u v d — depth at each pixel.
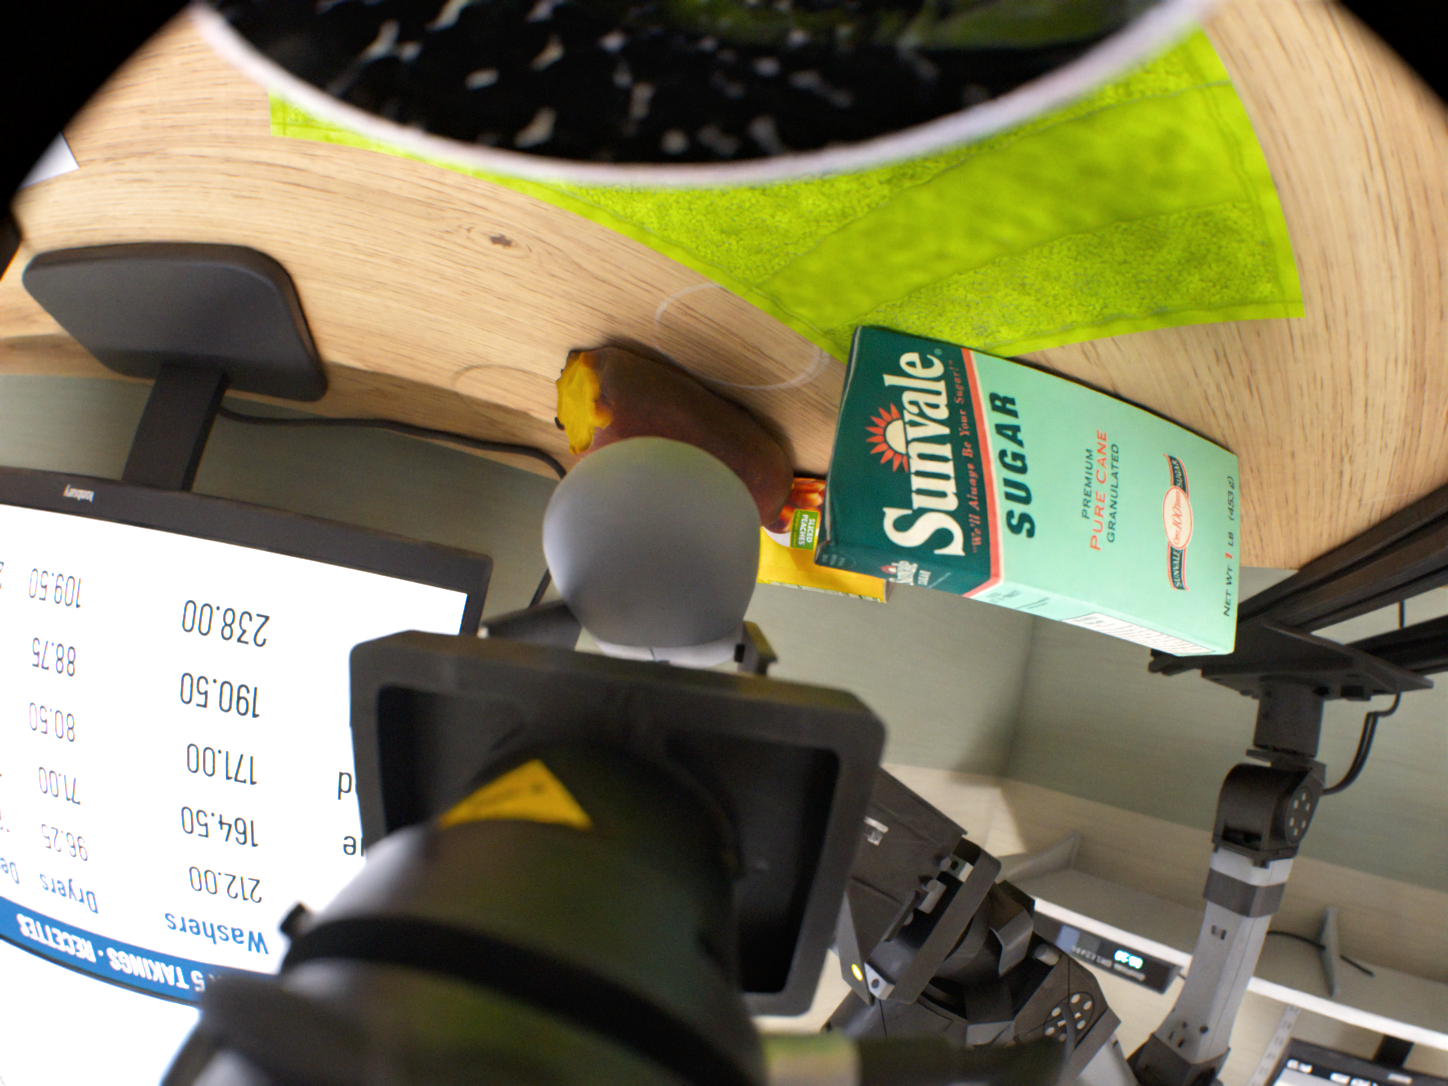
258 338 0.161
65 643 0.112
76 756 0.124
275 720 0.201
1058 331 0.138
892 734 0.854
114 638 0.135
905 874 0.187
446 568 0.240
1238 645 0.299
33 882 0.094
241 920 0.197
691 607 0.145
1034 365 0.166
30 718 0.097
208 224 0.074
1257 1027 0.568
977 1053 0.060
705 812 0.091
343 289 0.152
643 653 0.171
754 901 0.114
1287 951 0.511
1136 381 0.150
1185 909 0.721
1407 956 0.370
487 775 0.076
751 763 0.105
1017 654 1.075
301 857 0.218
